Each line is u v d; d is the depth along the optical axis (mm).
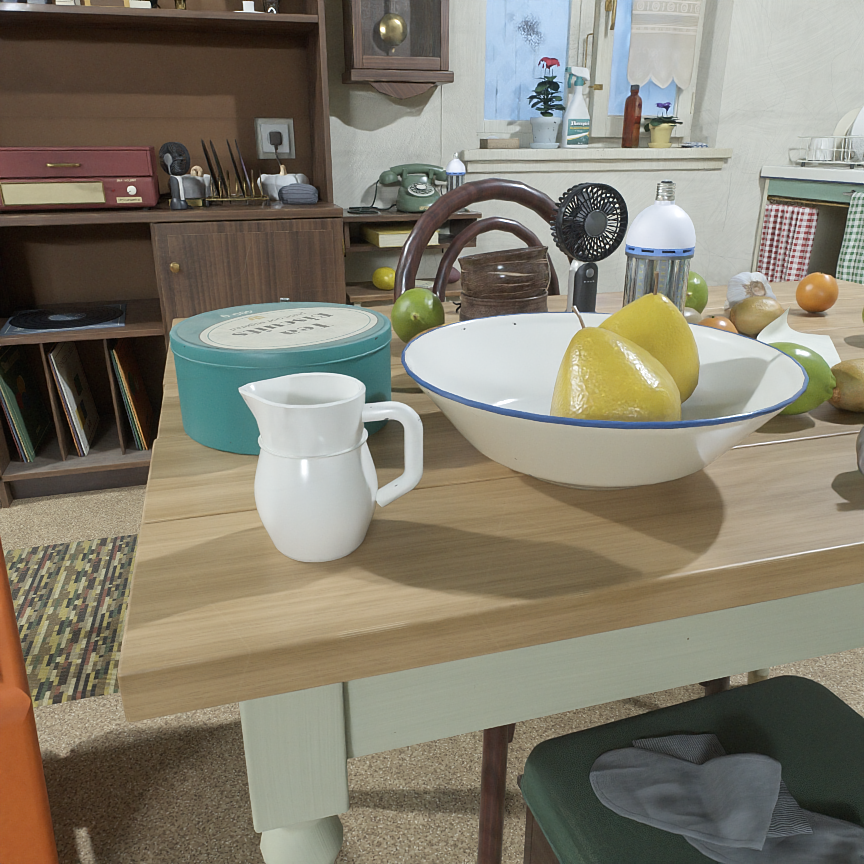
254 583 383
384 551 413
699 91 2862
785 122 2851
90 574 1757
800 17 2721
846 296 1069
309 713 412
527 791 710
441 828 1116
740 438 435
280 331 563
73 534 1944
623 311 520
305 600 369
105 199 1909
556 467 438
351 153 2454
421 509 459
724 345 562
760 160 2878
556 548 416
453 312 974
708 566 398
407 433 393
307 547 393
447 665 441
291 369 515
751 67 2735
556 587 380
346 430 380
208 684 333
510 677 458
